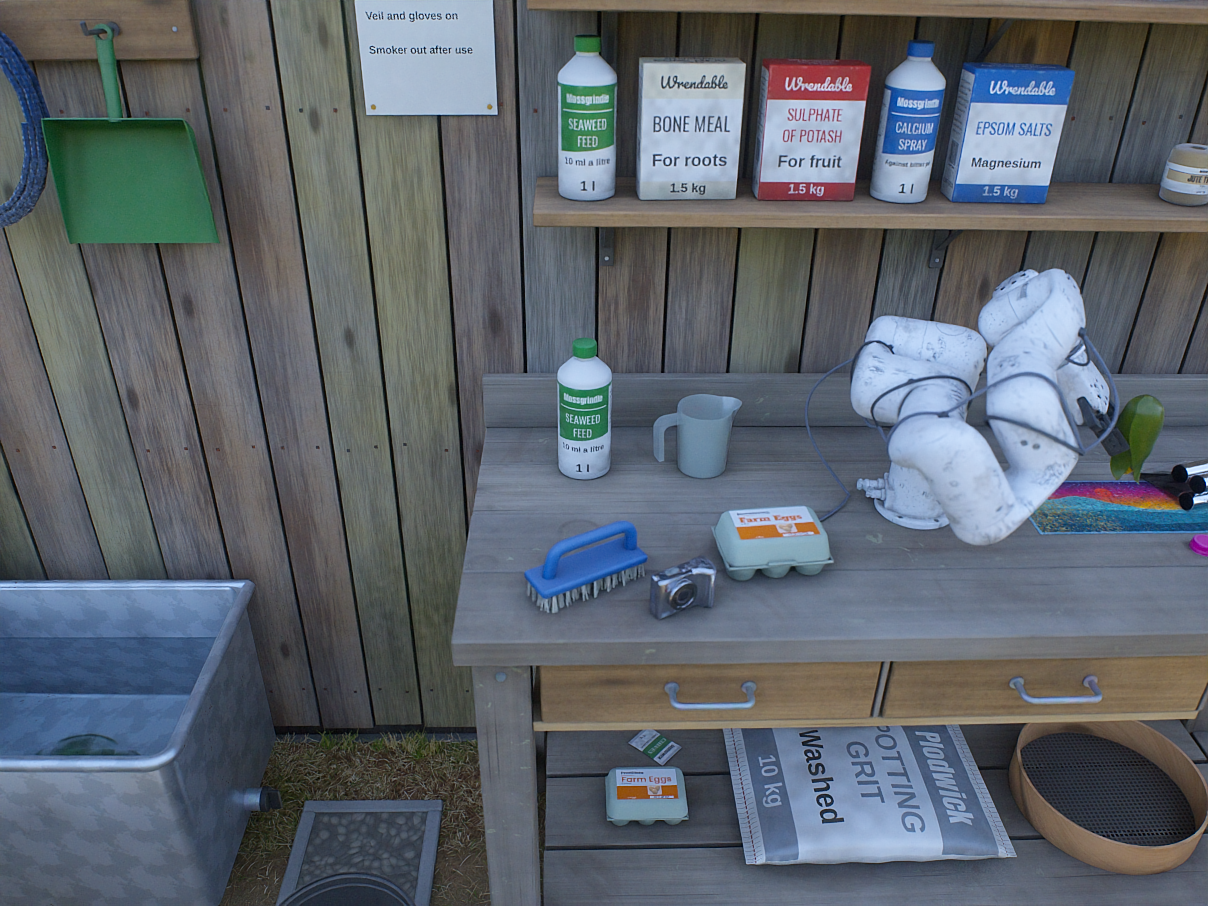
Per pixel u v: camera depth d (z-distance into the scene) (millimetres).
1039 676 1392
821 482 1630
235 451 1871
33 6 1440
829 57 1537
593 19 1497
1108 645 1317
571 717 1405
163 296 1707
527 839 1531
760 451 1716
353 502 1939
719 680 1376
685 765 1997
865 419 1393
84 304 1707
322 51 1510
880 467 1674
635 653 1298
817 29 1515
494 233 1667
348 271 1694
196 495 1920
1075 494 1606
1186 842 1751
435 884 1958
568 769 1984
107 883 1656
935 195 1551
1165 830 1866
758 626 1313
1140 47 1538
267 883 1952
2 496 1908
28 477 1889
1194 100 1584
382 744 2260
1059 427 1181
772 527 1392
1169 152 1627
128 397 1806
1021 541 1490
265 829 2053
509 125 1576
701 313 1754
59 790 1535
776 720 1426
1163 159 1633
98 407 1812
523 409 1759
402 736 2250
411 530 1979
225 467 1889
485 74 1530
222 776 1743
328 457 1883
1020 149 1476
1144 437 1448
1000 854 1758
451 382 1811
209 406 1820
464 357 1785
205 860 1661
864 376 1343
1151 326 1792
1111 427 1234
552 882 1758
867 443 1745
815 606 1351
